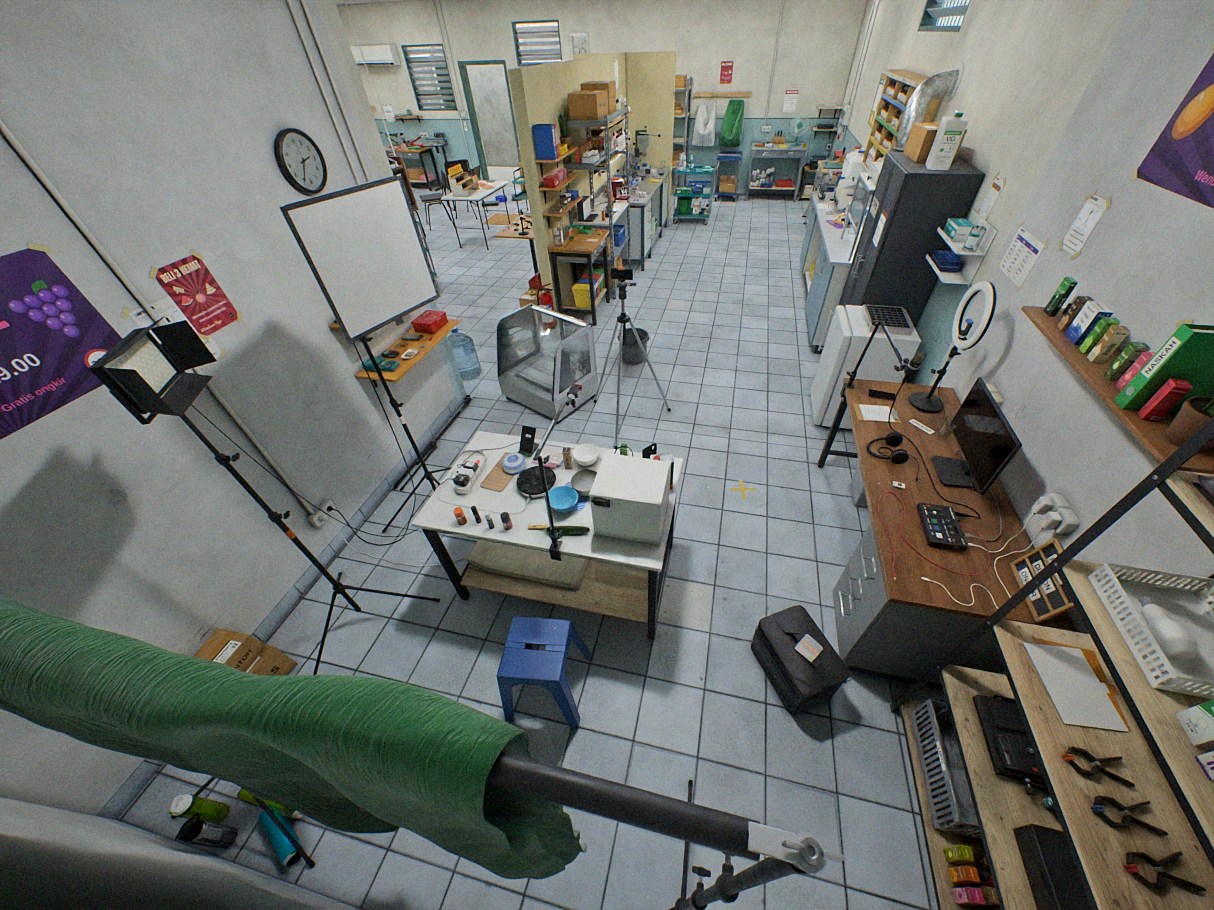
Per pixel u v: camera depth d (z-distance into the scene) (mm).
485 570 2558
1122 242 1687
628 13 7556
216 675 439
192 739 442
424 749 383
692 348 4647
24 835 1156
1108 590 1168
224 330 2074
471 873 1766
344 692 425
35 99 1440
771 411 3845
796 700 2020
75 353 1607
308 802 716
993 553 1889
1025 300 2197
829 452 3234
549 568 2529
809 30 7216
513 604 2600
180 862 1465
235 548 2261
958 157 3089
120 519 1798
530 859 749
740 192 8962
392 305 1938
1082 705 1324
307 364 2513
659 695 2221
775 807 1889
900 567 1853
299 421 2513
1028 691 1360
